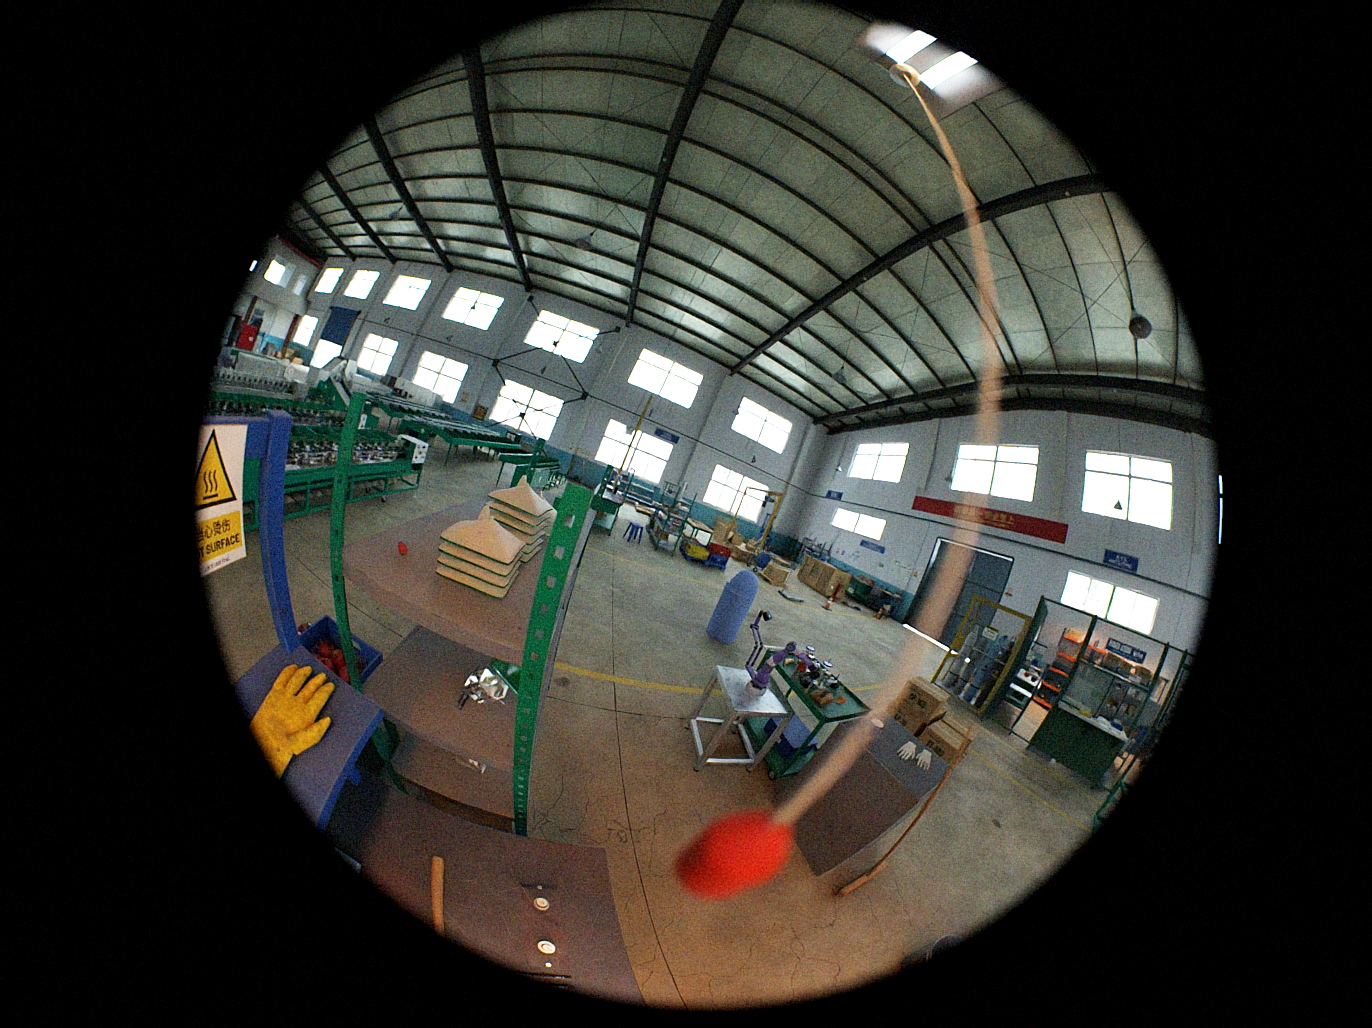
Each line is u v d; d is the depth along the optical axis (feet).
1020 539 18.438
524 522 2.145
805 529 53.624
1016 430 20.825
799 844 2.948
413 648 1.638
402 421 15.665
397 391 27.834
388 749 1.458
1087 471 11.981
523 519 2.160
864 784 2.963
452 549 1.410
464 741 1.204
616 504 22.012
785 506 54.369
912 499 33.856
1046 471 16.708
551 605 1.252
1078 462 12.963
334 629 1.419
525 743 1.275
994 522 21.904
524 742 1.273
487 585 1.537
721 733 4.770
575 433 41.463
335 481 0.733
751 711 4.834
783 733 5.760
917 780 2.480
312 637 1.002
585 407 41.322
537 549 2.521
